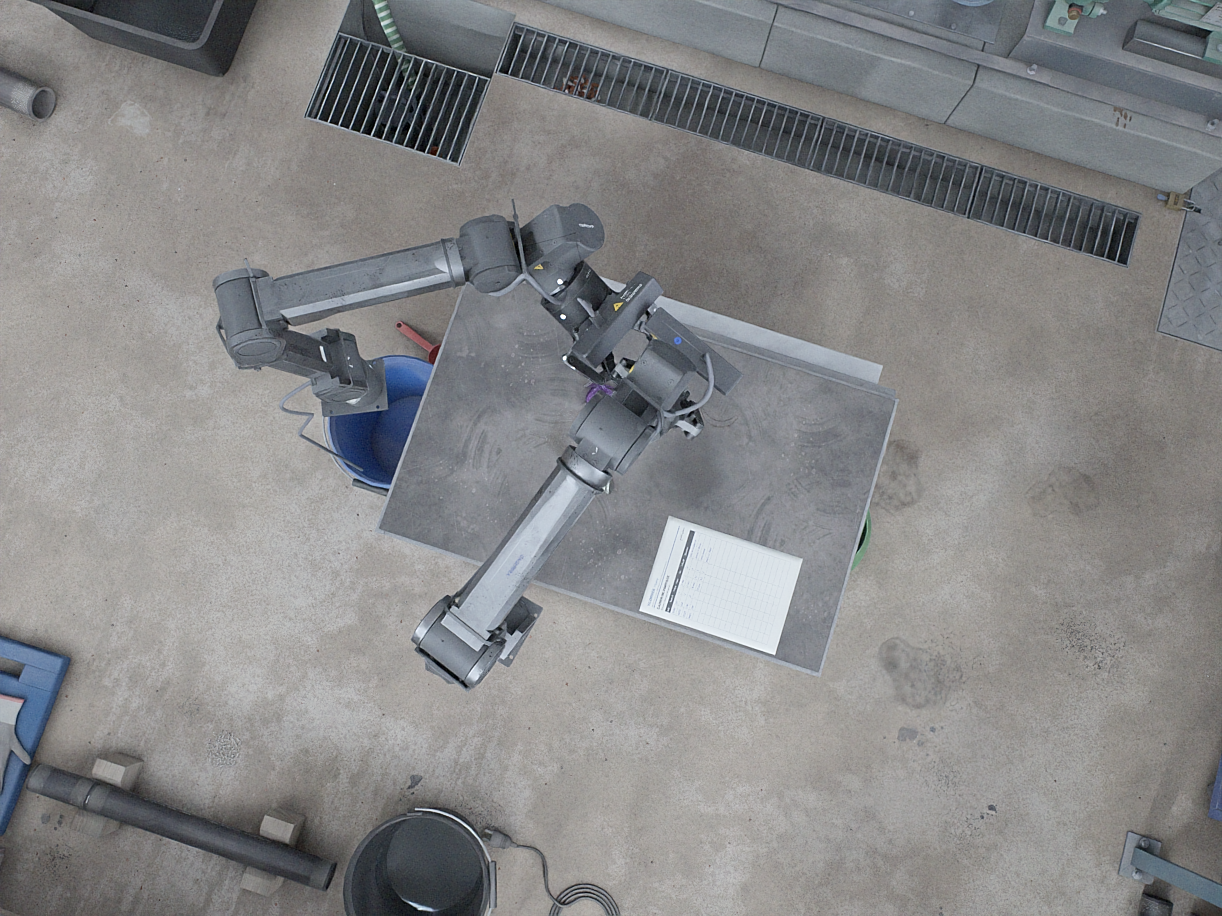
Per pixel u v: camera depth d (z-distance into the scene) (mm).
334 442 2110
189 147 2451
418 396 2357
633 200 2443
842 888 2203
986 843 2221
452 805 2220
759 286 2413
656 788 2231
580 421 948
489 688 2260
